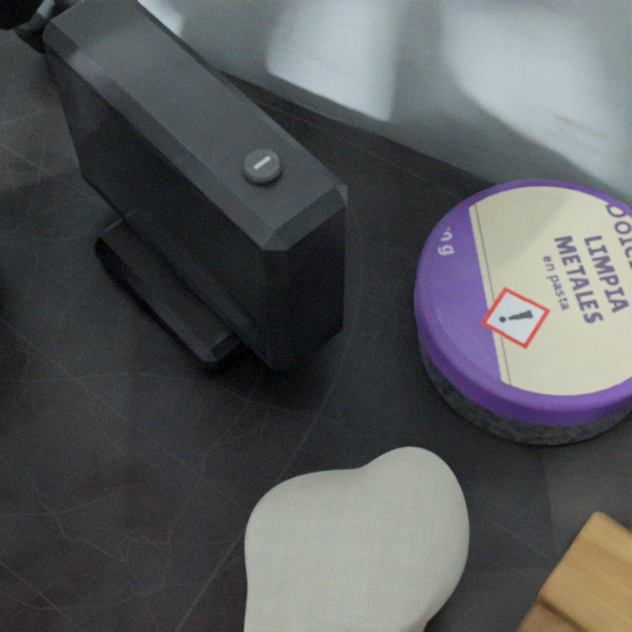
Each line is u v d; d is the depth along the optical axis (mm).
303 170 293
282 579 299
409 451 316
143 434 347
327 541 304
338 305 331
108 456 344
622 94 369
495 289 335
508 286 335
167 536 331
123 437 347
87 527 333
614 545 293
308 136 403
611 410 323
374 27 401
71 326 366
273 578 299
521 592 322
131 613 320
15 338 364
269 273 295
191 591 323
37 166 397
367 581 295
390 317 366
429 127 429
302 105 410
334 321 337
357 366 358
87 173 365
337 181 294
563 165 409
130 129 309
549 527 331
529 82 385
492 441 345
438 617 319
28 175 395
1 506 336
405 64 408
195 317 353
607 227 345
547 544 329
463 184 392
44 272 376
